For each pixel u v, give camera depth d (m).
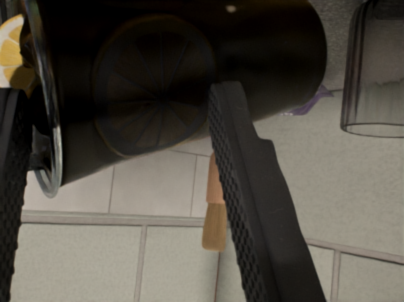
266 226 0.126
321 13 0.377
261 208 0.130
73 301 0.598
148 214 0.668
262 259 0.120
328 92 0.553
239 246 0.140
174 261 0.709
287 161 0.687
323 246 0.622
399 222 0.544
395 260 0.544
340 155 0.618
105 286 0.629
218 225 0.433
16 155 0.146
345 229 0.597
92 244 0.616
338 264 0.601
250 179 0.137
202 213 0.738
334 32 0.417
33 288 0.563
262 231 0.125
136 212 0.654
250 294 0.129
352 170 0.601
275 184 0.136
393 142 0.563
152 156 0.672
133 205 0.650
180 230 0.717
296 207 0.663
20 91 0.157
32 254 0.562
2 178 0.130
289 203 0.132
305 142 0.666
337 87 0.617
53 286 0.580
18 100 0.154
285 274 0.116
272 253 0.120
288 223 0.128
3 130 0.142
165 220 0.700
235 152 0.145
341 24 0.396
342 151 0.616
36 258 0.565
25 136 0.161
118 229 0.643
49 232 0.576
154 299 0.684
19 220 0.144
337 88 0.623
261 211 0.129
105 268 0.629
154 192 0.674
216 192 0.434
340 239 0.601
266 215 0.128
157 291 0.688
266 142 0.148
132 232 0.658
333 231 0.611
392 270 0.542
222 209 0.437
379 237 0.560
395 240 0.545
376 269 0.558
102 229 0.626
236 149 0.146
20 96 0.157
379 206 0.566
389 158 0.564
